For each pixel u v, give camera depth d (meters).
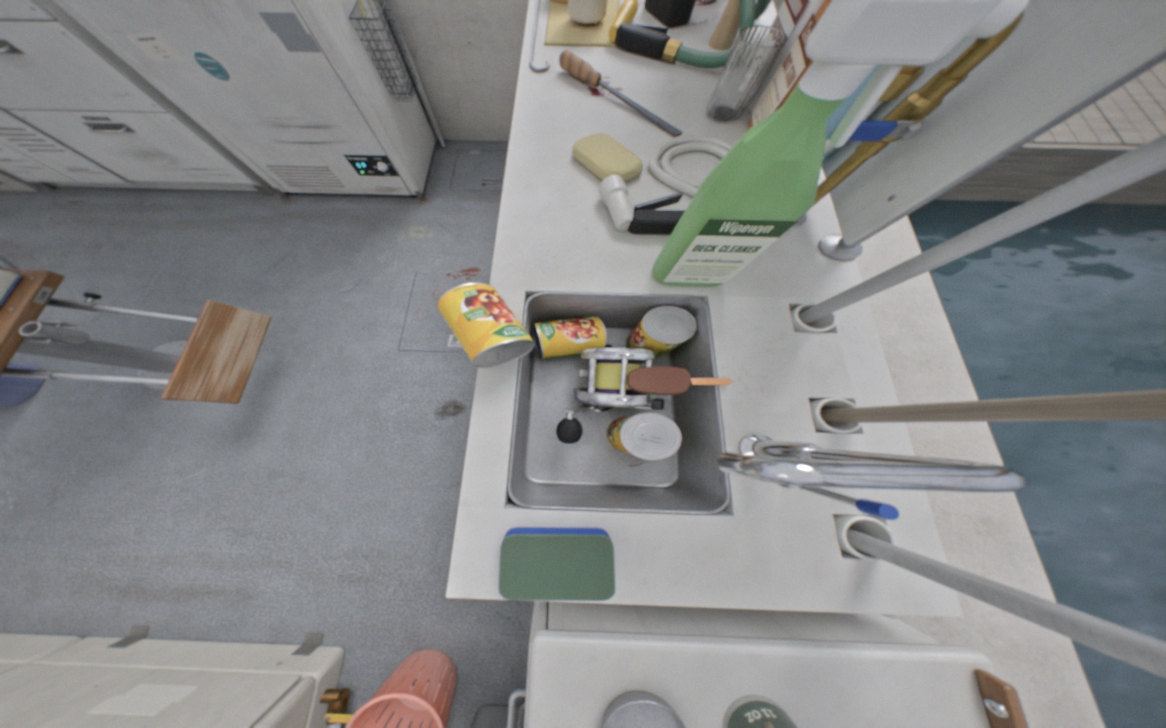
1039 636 0.338
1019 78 0.231
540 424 0.456
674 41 0.498
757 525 0.302
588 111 0.488
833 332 0.372
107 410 1.195
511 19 1.155
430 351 1.270
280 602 0.996
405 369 1.246
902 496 0.310
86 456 1.141
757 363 0.355
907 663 0.275
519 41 1.221
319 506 1.086
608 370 0.378
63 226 1.477
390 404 1.200
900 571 0.289
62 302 0.872
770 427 0.332
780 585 0.286
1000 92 0.241
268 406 1.199
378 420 1.181
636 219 0.386
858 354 0.358
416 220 1.484
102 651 0.904
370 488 1.104
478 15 1.147
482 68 1.317
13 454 1.144
